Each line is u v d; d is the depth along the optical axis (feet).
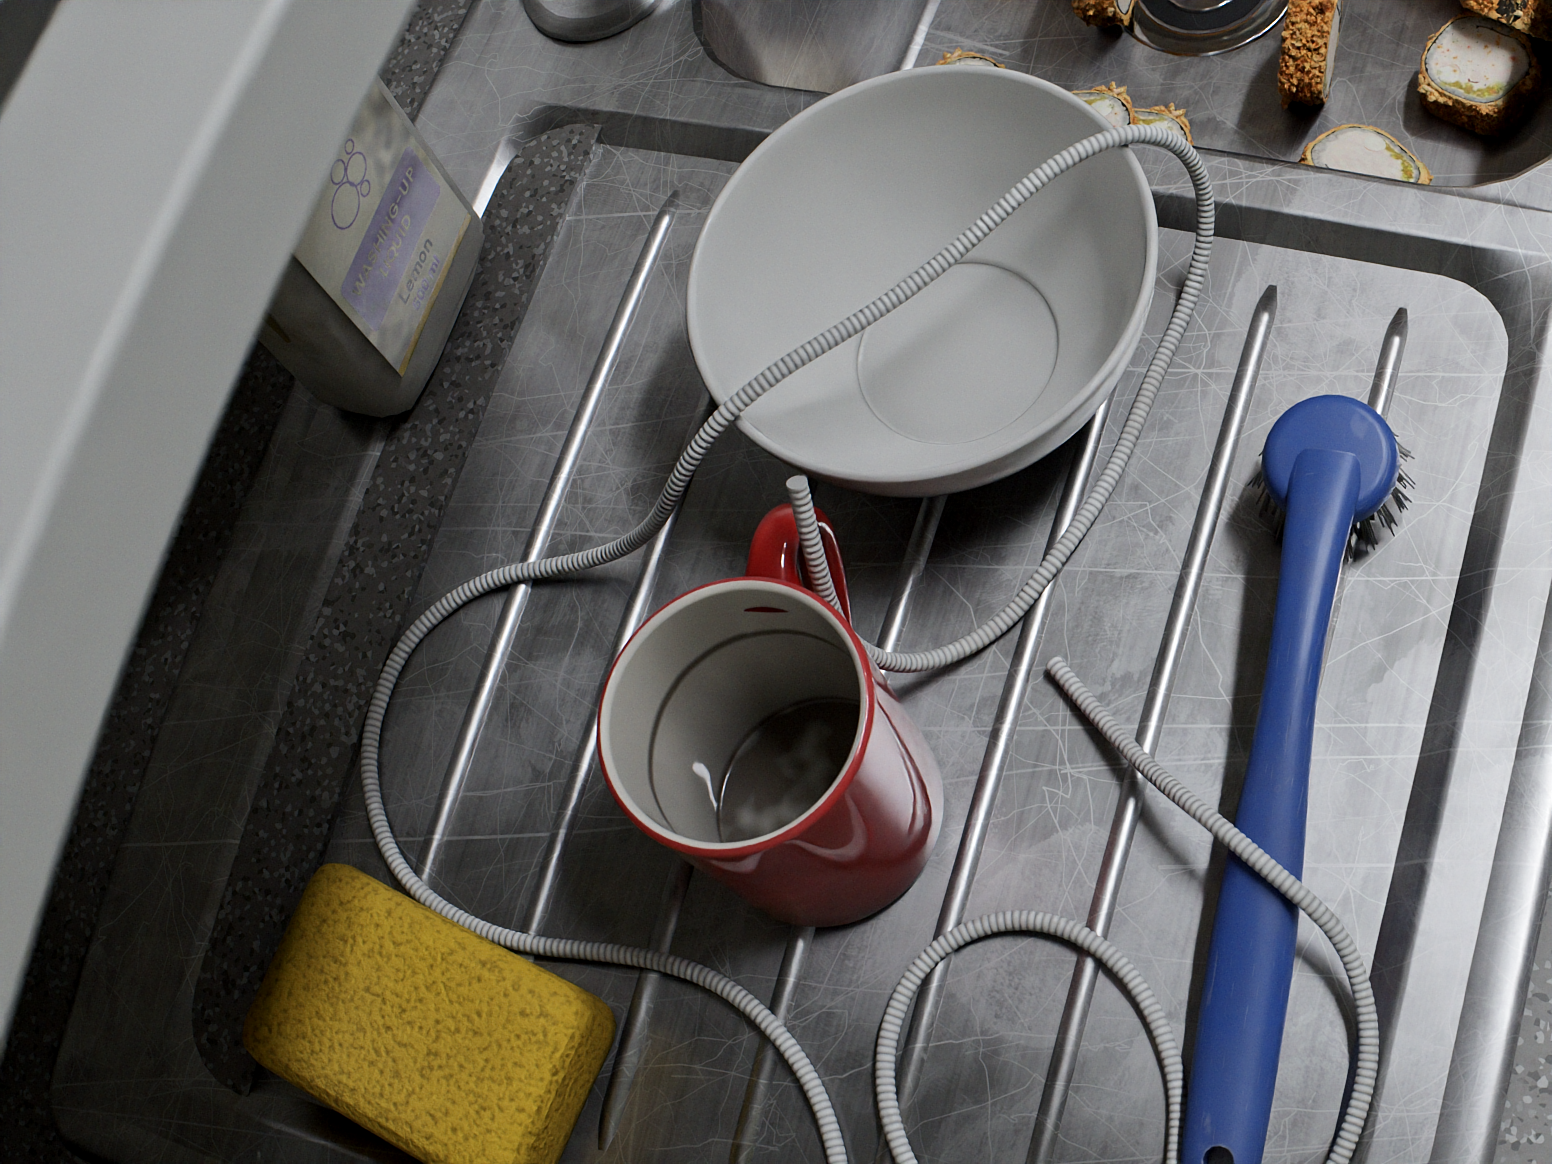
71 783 0.504
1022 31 3.052
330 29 0.561
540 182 2.309
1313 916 1.930
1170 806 2.058
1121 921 2.016
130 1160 1.870
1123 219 2.124
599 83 2.351
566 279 2.275
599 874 2.024
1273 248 2.287
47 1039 1.925
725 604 1.819
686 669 1.870
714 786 2.007
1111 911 2.015
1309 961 2.004
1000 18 3.062
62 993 1.945
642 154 2.337
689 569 2.145
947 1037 1.972
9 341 0.491
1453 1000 1.971
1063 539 2.128
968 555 2.153
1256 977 1.928
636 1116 1.936
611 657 2.099
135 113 0.519
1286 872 1.932
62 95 0.522
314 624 2.105
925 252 2.226
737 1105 1.943
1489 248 2.266
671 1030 1.968
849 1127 1.938
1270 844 1.951
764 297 2.123
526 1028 1.828
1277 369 2.233
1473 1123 1.924
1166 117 2.917
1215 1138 1.888
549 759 2.067
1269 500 2.127
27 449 0.479
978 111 2.148
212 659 2.078
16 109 0.521
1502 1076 1.943
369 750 2.048
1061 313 2.203
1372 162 2.866
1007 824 2.050
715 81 2.349
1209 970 1.938
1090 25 3.021
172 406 0.525
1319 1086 1.961
